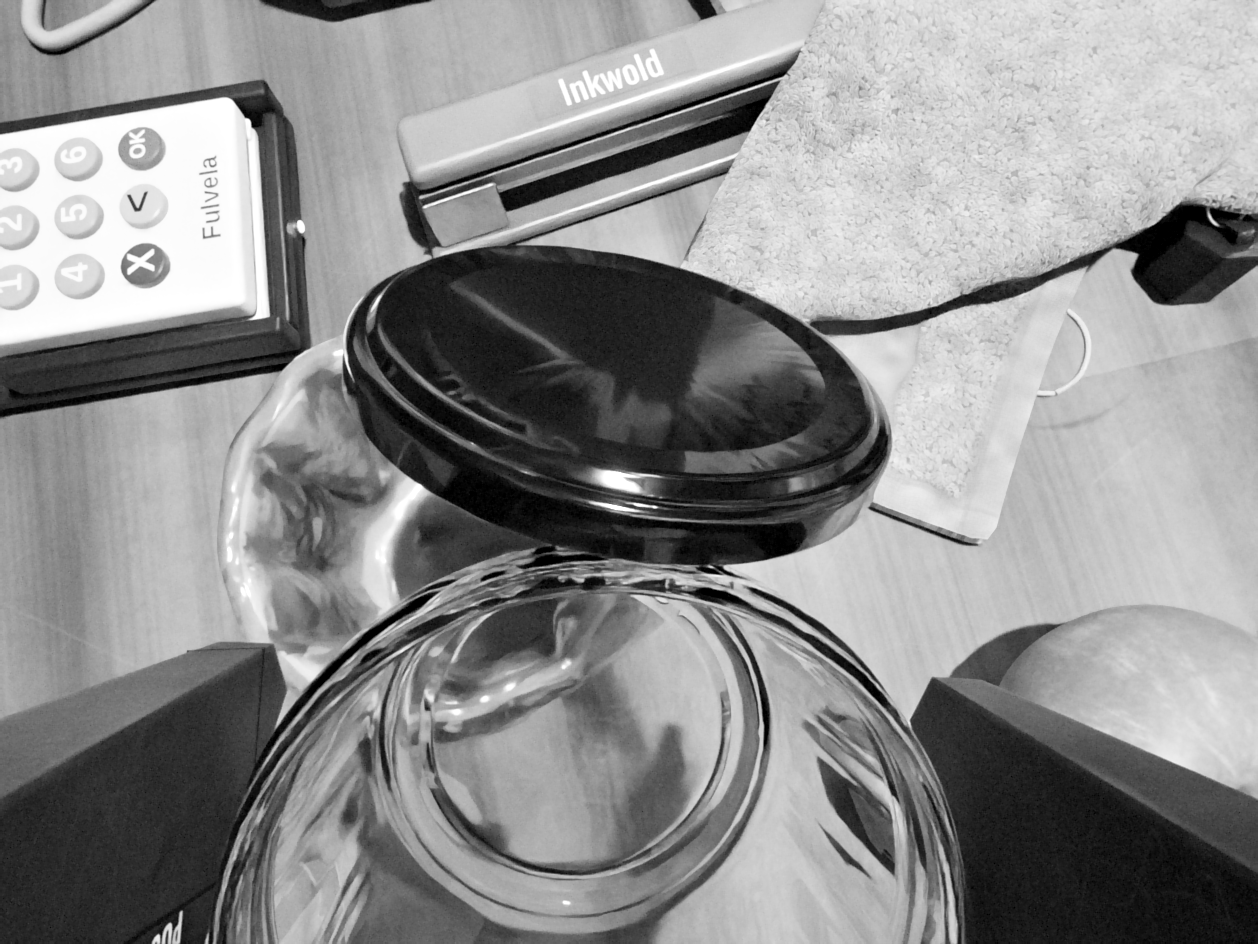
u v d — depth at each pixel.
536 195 0.310
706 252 0.287
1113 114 0.265
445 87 0.330
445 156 0.273
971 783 0.103
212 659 0.102
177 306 0.274
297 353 0.295
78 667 0.285
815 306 0.279
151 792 0.081
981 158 0.274
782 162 0.286
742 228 0.285
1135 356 0.295
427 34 0.336
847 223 0.281
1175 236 0.283
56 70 0.339
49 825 0.065
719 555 0.099
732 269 0.282
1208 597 0.275
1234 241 0.271
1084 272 0.287
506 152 0.275
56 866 0.067
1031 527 0.283
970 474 0.283
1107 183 0.263
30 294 0.274
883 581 0.281
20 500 0.299
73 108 0.335
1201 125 0.260
